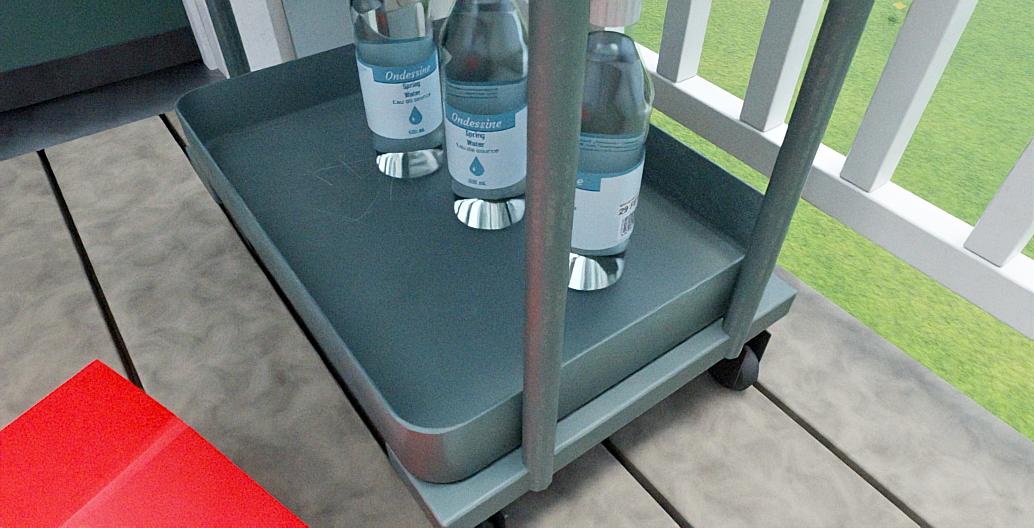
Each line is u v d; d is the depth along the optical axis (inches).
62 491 13.47
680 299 16.66
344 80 26.47
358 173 23.54
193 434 14.87
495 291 19.61
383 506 19.58
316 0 36.60
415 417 16.51
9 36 31.82
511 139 19.10
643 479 20.70
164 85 35.97
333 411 21.85
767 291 20.09
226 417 21.59
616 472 20.54
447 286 19.71
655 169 22.94
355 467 20.45
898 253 22.29
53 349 23.38
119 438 14.35
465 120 18.52
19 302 24.91
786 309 20.48
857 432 21.73
